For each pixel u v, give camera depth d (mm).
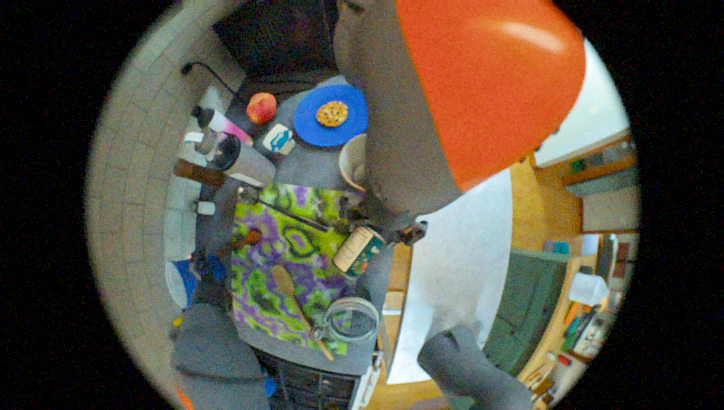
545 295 460
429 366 328
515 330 567
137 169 123
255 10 138
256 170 292
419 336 413
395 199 127
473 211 454
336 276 347
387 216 173
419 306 426
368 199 186
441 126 60
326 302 341
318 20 215
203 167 292
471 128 52
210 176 316
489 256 437
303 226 359
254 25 186
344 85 377
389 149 95
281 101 398
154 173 184
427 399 1003
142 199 151
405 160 91
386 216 174
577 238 1180
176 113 204
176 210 278
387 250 353
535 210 1257
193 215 351
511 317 667
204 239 358
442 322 417
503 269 430
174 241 267
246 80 418
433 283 433
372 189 156
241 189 359
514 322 617
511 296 754
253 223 361
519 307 637
